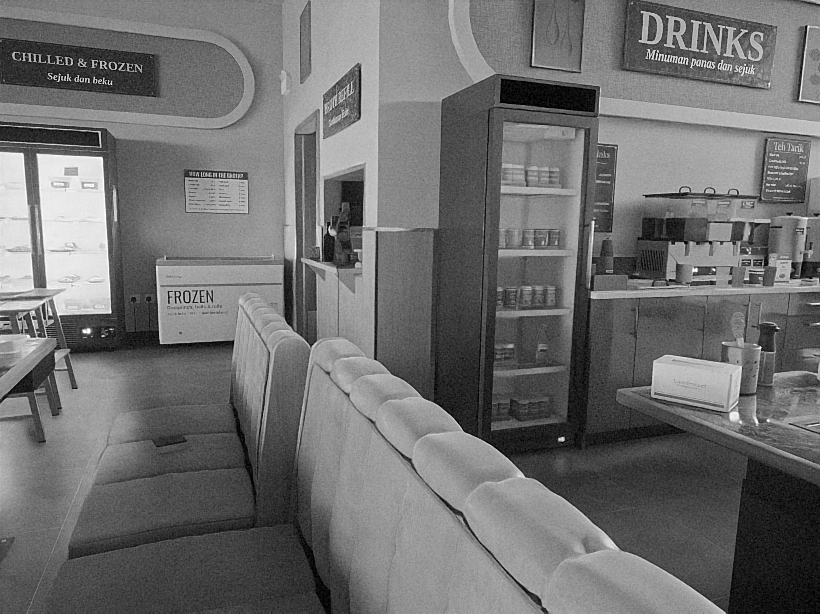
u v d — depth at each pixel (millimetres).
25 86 5321
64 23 5309
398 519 871
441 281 3334
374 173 3258
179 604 1190
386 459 923
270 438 1521
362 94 3422
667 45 3716
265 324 1802
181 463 1866
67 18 5311
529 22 3386
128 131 5668
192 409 2408
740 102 4030
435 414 924
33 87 5343
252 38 5937
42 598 1863
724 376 1477
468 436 832
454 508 711
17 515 2380
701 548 2224
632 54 3634
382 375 1161
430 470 770
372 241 3271
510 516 610
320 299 4637
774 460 1222
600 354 3097
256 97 6033
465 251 3031
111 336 5256
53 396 3580
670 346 3262
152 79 5649
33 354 1990
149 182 5797
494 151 2729
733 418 1443
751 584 1541
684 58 3778
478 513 652
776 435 1328
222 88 5903
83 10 5395
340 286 4004
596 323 3058
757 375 1670
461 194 3052
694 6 3777
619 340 3129
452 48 3249
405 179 3264
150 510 1566
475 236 2920
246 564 1327
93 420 3522
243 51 5925
